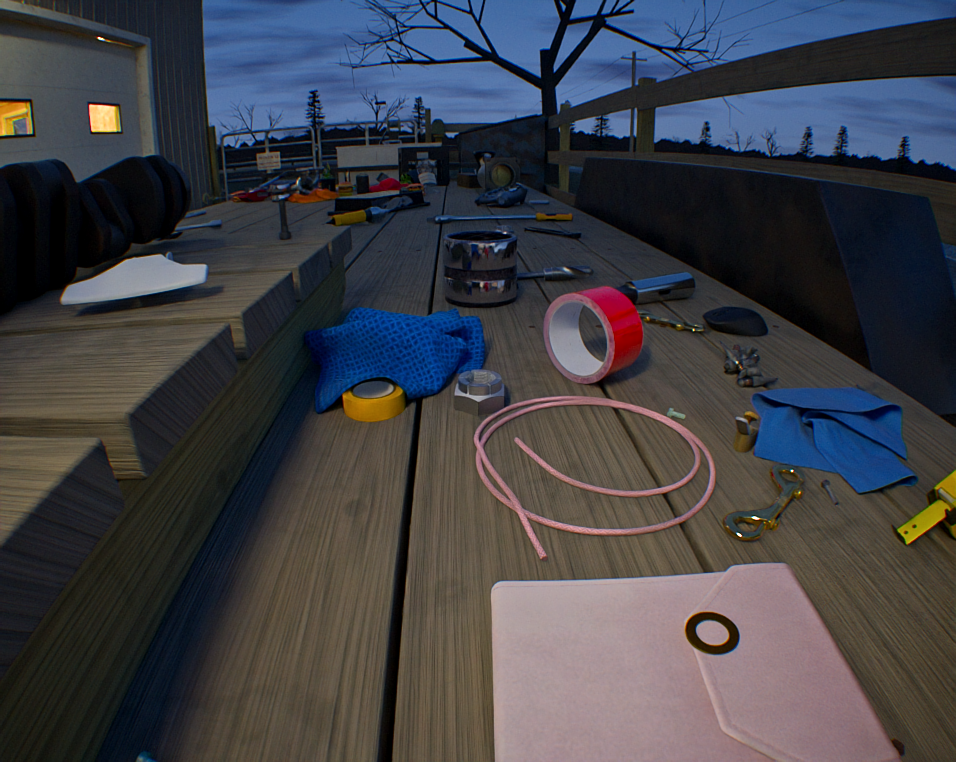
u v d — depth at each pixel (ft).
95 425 0.731
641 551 1.056
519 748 0.636
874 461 1.293
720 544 1.062
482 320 2.479
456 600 0.948
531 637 0.819
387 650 0.848
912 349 2.251
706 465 1.345
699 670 0.735
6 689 0.451
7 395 0.786
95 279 1.259
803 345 2.190
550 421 1.582
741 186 3.198
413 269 3.539
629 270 3.510
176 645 0.817
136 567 0.793
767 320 2.523
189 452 1.027
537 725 0.669
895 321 2.275
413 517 1.177
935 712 0.612
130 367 0.898
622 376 1.885
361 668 0.806
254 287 1.428
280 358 1.656
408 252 4.124
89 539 0.611
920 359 2.243
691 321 2.484
